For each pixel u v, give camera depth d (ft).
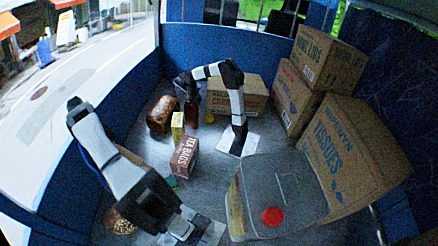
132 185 0.549
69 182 0.900
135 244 1.110
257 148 2.746
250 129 3.125
